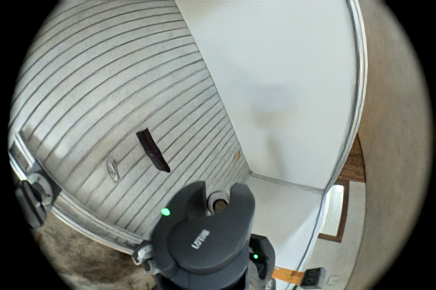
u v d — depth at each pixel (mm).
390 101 495
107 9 155
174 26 397
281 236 593
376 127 891
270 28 305
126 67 307
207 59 549
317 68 309
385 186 504
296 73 373
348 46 182
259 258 149
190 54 511
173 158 509
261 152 822
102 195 276
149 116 420
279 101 502
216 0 295
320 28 206
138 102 369
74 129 201
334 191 2675
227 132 786
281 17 254
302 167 676
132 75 331
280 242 563
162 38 376
